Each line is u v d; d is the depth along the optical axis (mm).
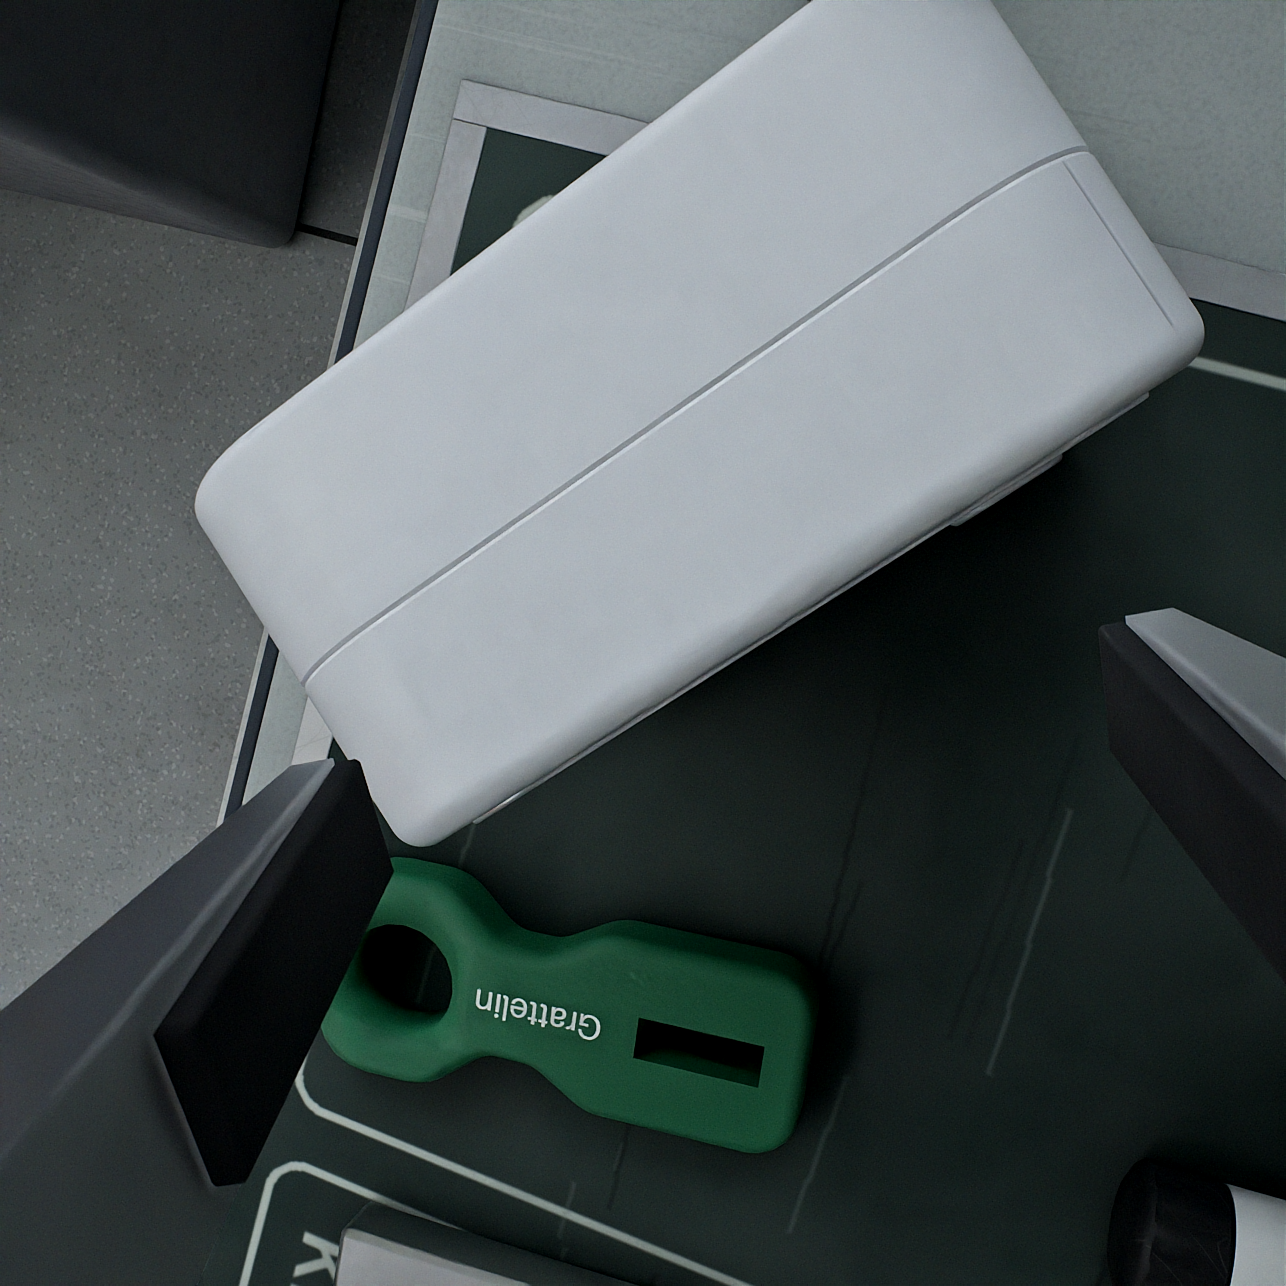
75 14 878
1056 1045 242
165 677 1299
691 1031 259
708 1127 244
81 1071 55
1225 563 229
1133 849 236
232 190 1101
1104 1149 242
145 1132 59
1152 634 81
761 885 253
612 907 260
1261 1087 235
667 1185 262
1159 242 227
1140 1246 219
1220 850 68
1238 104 222
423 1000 271
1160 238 227
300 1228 283
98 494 1299
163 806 1312
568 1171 267
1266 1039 234
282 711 274
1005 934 243
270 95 1117
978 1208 248
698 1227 262
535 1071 267
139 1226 57
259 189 1139
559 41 248
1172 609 85
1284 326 223
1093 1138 242
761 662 249
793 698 248
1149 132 226
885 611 243
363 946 265
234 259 1244
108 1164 56
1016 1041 244
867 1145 252
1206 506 229
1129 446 231
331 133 1211
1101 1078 241
